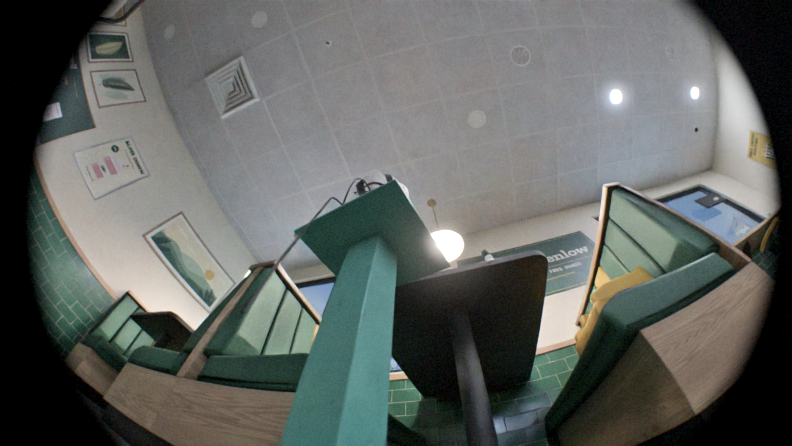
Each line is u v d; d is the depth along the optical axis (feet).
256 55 6.330
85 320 2.962
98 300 3.551
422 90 7.148
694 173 8.103
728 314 0.819
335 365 0.986
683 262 1.636
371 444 0.744
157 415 1.237
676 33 4.809
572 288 5.766
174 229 6.818
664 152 7.732
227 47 6.053
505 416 3.520
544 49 6.242
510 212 9.419
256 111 7.335
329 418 0.738
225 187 8.797
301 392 0.909
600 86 6.697
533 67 6.605
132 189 5.359
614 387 1.420
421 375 3.744
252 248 10.383
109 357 2.556
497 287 2.602
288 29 5.971
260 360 1.852
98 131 4.034
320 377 0.953
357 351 1.036
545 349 4.505
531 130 7.725
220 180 8.631
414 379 3.834
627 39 5.567
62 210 2.909
